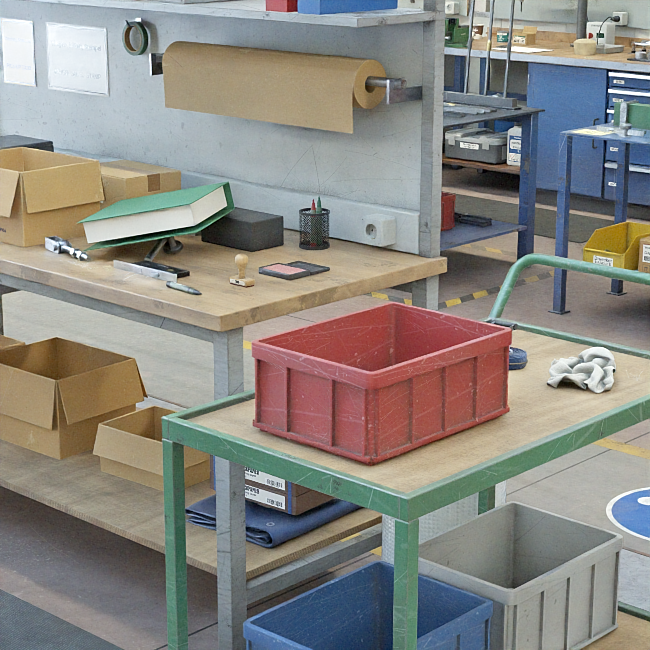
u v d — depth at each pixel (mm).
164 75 4460
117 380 4716
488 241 8505
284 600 4235
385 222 4122
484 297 7350
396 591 2633
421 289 4116
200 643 3994
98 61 4899
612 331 6793
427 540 3380
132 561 4477
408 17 3867
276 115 4195
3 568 4430
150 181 4488
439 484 2635
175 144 4733
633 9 9594
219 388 3661
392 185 4180
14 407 4684
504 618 3153
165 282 3853
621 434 5519
